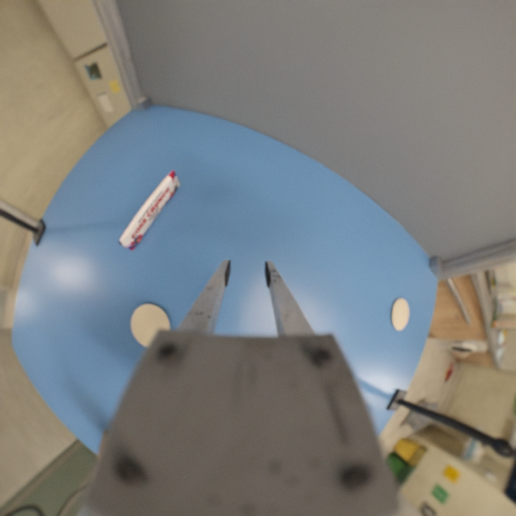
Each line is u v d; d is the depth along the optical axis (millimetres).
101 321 231
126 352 227
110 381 209
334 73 139
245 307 264
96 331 225
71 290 231
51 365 180
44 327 198
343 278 290
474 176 86
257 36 111
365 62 88
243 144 328
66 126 374
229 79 228
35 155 281
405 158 199
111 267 251
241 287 269
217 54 166
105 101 406
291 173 323
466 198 131
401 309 284
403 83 79
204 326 86
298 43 107
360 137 229
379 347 271
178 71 219
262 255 282
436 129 99
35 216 472
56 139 364
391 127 168
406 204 280
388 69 75
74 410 164
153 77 236
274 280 137
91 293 237
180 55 169
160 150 307
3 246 528
